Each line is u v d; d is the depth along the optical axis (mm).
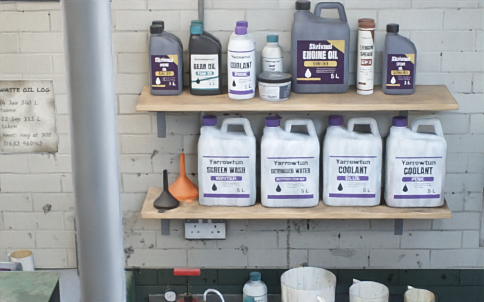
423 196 3307
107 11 493
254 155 3300
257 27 3379
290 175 3293
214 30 3386
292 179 3297
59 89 3465
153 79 3267
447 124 3475
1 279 3283
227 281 3690
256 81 3440
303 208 3328
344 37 3228
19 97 3474
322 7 3244
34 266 3688
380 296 3595
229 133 3319
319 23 3224
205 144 3284
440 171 3282
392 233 3612
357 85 3293
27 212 3618
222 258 3660
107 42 497
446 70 3412
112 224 526
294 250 3643
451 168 3527
